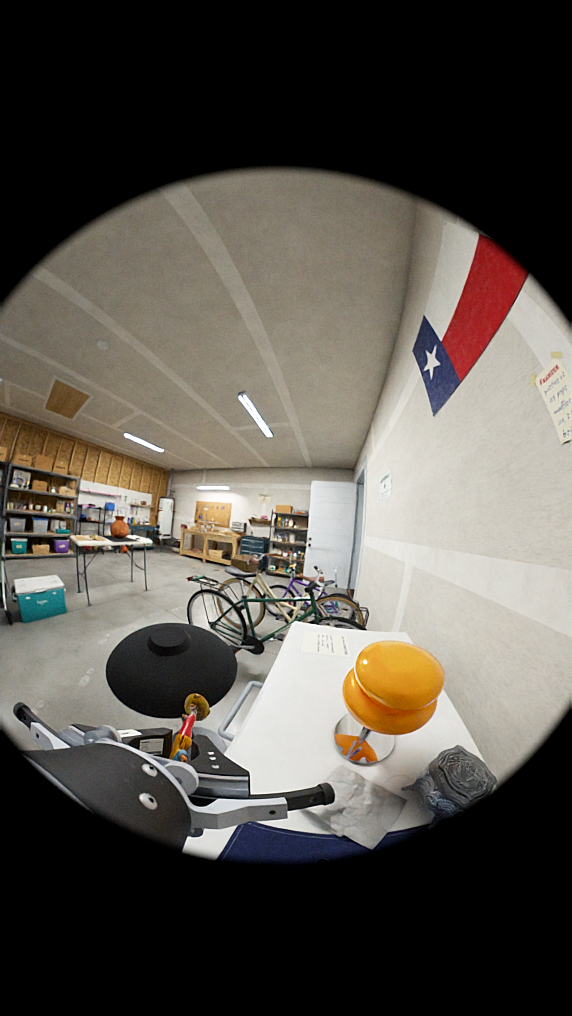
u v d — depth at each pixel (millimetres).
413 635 730
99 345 798
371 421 2259
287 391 1930
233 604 1376
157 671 325
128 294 460
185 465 5425
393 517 1418
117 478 4167
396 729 120
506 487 287
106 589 1940
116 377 1363
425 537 836
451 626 458
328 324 952
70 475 2433
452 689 295
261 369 1581
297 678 427
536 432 142
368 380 1507
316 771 130
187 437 3354
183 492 6047
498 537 318
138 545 4617
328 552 3880
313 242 296
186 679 340
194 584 3101
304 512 4540
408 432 1064
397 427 1278
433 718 183
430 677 153
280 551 4477
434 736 131
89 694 449
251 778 113
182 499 6035
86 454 3046
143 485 5150
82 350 762
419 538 908
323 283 596
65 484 2628
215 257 388
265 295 737
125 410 2119
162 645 401
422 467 895
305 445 3469
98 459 3444
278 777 119
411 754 112
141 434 3066
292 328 1042
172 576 3273
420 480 928
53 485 2314
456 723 132
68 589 1463
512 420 218
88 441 3003
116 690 235
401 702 138
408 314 583
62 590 1062
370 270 409
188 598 2472
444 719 164
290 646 601
